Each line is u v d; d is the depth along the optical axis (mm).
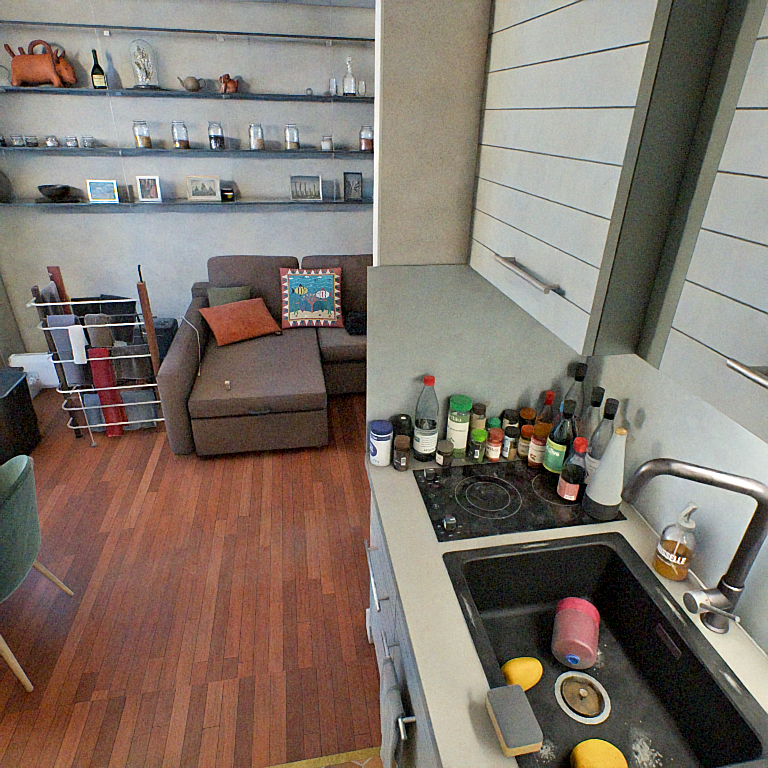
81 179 3568
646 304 818
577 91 804
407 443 1466
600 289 792
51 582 2231
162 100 3442
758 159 610
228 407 2851
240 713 1762
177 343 3060
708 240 690
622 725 1066
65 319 2852
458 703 916
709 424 1112
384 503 1383
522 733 837
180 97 3452
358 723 1742
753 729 883
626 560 1214
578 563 1281
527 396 1592
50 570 2288
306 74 3520
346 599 2186
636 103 674
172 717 1746
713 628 1057
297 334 3656
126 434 3258
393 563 1199
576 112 810
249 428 2945
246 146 3655
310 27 3403
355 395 3776
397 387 1494
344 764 1631
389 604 1414
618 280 789
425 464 1542
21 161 3458
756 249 620
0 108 3307
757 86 605
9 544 1645
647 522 1334
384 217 1270
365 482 2885
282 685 1851
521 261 1037
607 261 772
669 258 764
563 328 891
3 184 3347
